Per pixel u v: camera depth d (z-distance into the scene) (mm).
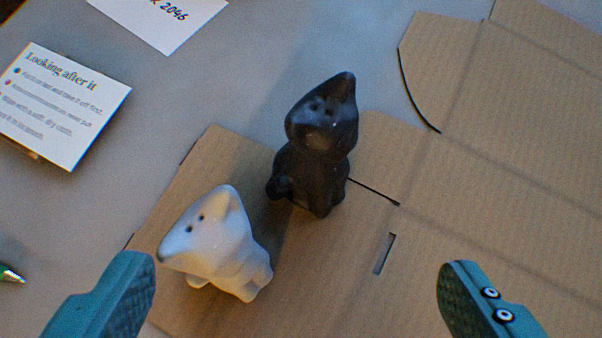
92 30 308
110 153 268
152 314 228
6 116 261
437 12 343
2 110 263
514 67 323
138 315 113
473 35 332
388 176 274
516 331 93
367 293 243
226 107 289
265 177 267
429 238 259
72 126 262
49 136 258
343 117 168
